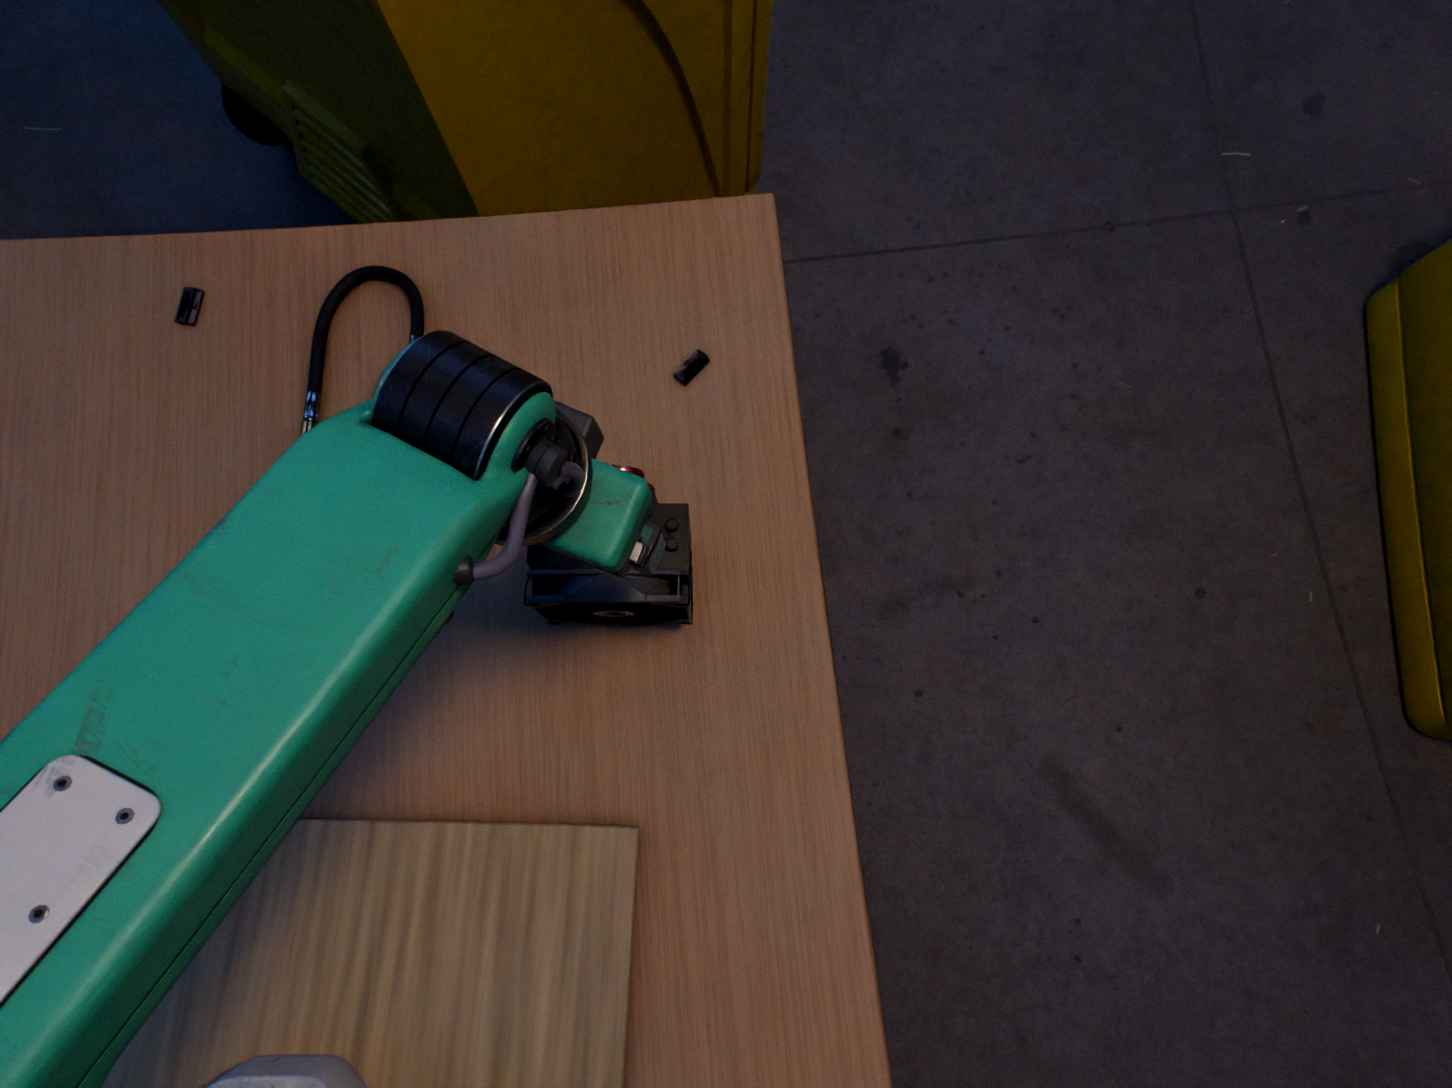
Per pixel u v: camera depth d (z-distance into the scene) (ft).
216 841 0.830
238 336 2.866
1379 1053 4.972
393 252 2.934
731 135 5.055
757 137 5.354
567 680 2.623
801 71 6.330
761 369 2.845
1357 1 6.404
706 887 2.496
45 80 6.274
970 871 5.145
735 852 2.516
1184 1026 4.985
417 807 2.545
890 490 5.652
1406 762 5.293
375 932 2.435
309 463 0.997
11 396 2.818
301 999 2.402
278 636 0.909
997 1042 4.959
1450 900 5.137
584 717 2.599
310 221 6.067
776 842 2.522
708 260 2.930
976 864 5.154
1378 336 5.741
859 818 5.206
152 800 0.829
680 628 2.657
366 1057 2.372
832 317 5.920
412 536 0.973
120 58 6.318
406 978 2.411
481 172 3.688
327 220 6.070
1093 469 5.681
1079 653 5.422
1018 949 5.059
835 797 2.549
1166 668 5.403
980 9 6.429
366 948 2.427
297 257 2.928
